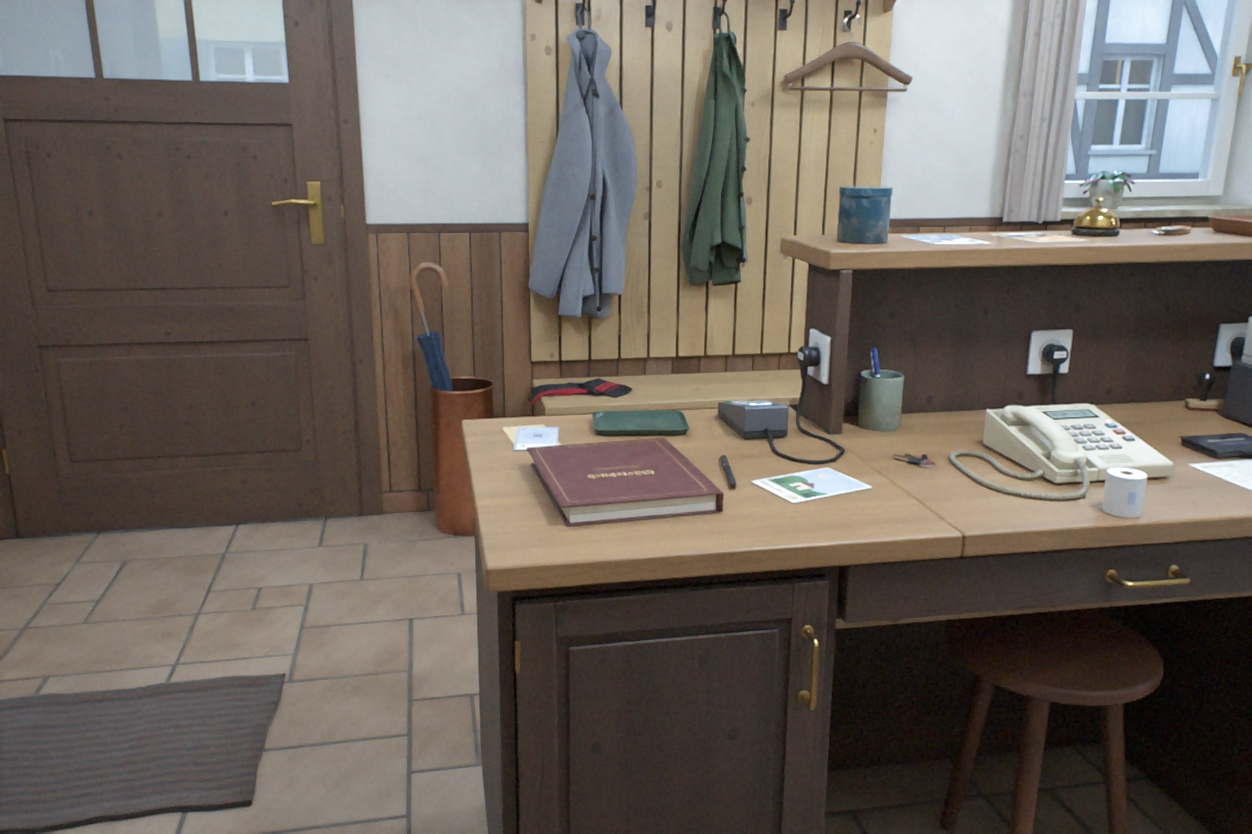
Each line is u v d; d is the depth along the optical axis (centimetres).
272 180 321.1
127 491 335.9
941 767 217.8
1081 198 398.4
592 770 139.1
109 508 336.2
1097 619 180.2
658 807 142.6
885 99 350.9
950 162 364.6
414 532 340.3
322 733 228.1
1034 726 164.9
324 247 328.4
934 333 195.5
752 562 134.4
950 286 193.6
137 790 208.1
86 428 329.2
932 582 141.6
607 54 318.9
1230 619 191.5
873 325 192.7
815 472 163.2
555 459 159.3
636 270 349.2
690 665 138.0
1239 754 191.2
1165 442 181.2
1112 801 180.3
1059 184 363.2
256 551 325.2
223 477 340.6
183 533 338.7
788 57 341.1
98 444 331.1
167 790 208.1
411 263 337.2
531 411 357.5
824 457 171.3
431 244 336.9
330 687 246.6
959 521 143.8
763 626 139.2
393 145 327.6
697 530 139.7
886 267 178.1
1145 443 167.2
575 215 321.6
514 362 352.0
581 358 353.3
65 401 326.0
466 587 300.0
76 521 335.3
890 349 194.6
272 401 338.0
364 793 207.9
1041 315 198.8
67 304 319.6
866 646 210.1
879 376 188.9
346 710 237.0
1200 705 199.9
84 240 315.4
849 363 193.7
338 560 318.2
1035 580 144.7
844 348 180.3
